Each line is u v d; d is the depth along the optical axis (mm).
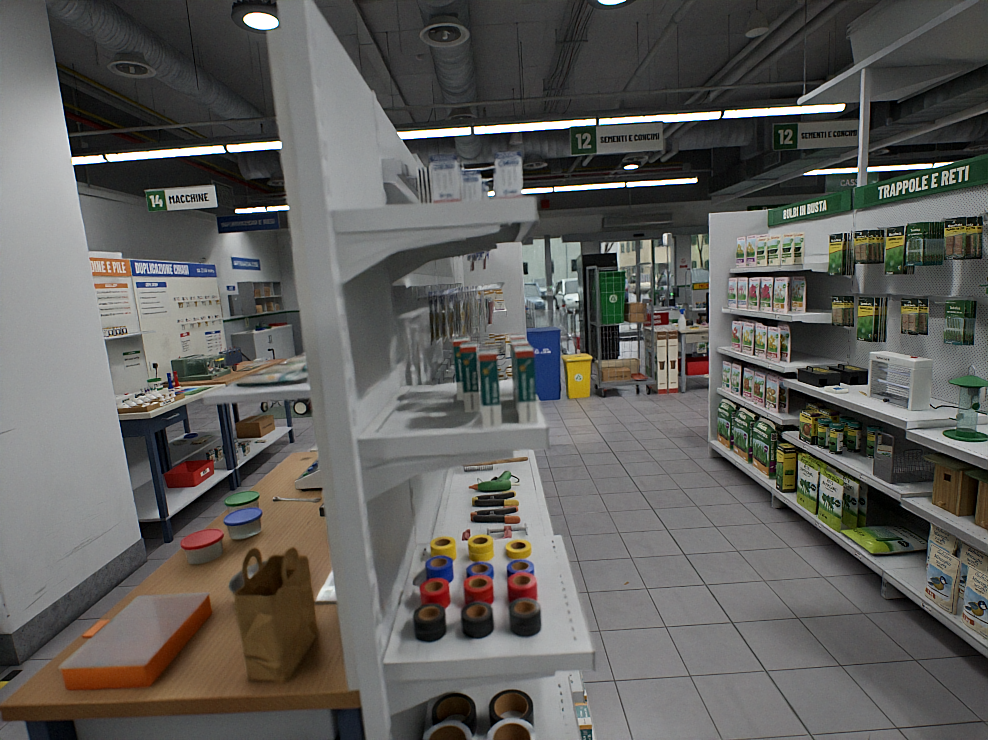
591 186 10357
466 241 1178
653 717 1865
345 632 878
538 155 9198
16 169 2487
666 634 2294
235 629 1084
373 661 870
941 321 2537
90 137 6847
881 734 1726
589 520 3420
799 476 3097
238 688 918
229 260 10372
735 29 6217
